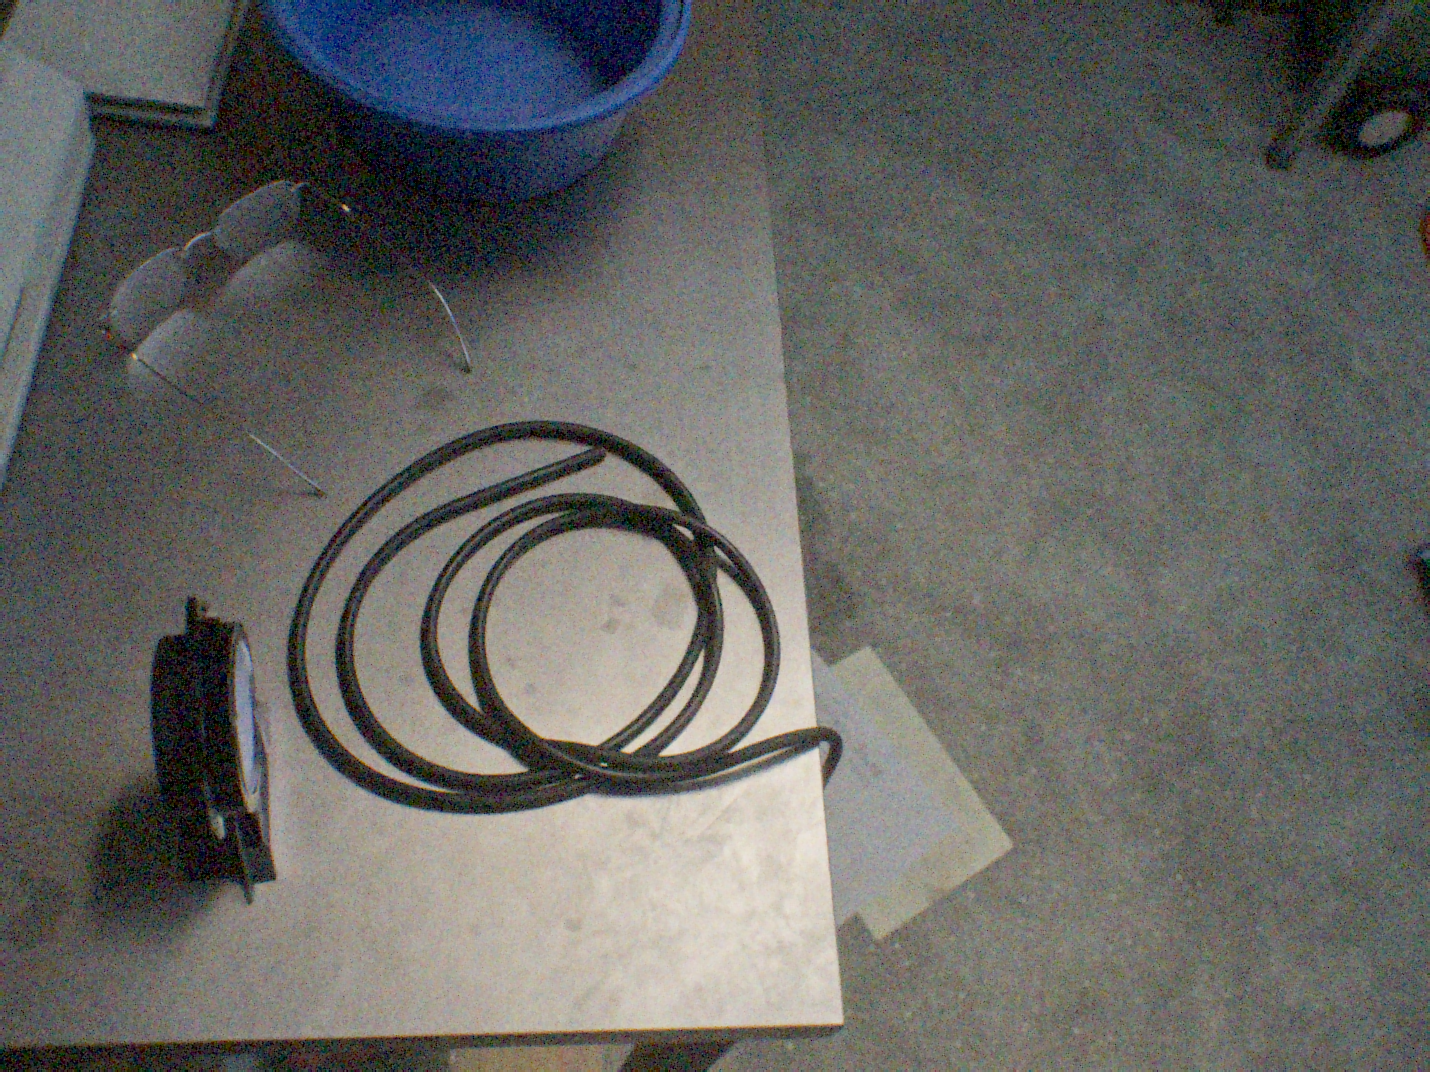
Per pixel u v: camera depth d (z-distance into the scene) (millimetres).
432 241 720
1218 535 1787
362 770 555
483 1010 521
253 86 757
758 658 622
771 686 608
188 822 518
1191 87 2290
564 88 794
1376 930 1525
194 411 639
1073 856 1508
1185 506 1803
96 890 519
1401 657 1734
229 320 670
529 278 718
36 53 717
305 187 724
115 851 528
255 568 602
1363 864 1567
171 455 624
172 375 647
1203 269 2056
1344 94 2357
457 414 664
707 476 671
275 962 517
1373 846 1582
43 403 627
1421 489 1895
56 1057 504
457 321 694
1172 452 1850
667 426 683
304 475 631
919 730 1557
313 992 513
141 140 721
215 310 672
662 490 662
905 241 1975
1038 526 1743
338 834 546
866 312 1887
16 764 539
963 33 2259
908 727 1557
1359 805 1607
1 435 557
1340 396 1963
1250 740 1629
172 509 610
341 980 517
